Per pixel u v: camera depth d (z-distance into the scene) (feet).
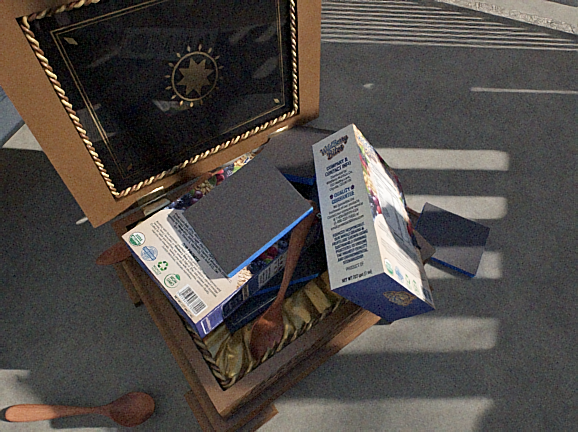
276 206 1.499
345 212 1.433
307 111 2.161
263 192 1.530
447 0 3.851
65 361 1.929
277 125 2.089
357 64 3.256
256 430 1.793
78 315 2.050
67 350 1.957
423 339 2.091
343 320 1.656
